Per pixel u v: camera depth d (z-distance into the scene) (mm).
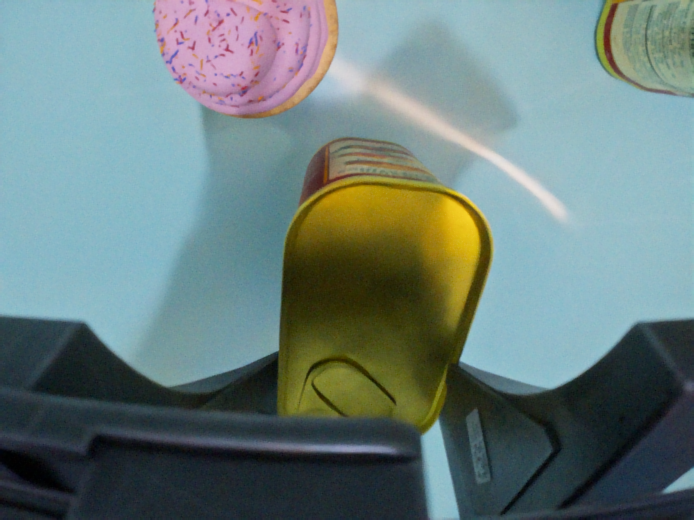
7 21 133
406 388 126
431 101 160
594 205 186
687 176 180
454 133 167
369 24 146
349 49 150
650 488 50
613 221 190
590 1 142
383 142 158
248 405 103
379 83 156
